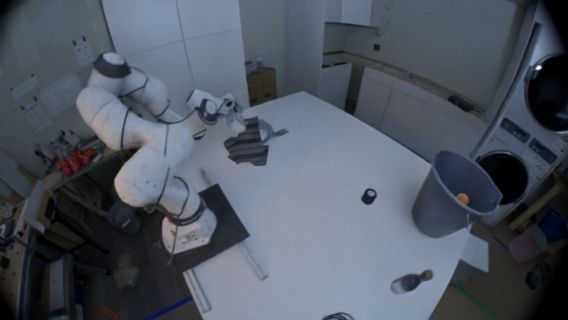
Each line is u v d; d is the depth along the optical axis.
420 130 1.802
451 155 0.561
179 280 1.152
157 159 0.378
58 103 0.980
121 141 0.361
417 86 1.648
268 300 0.481
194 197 0.521
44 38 0.649
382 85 1.984
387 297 0.447
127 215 1.318
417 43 1.793
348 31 2.540
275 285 0.517
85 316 0.756
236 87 1.434
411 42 1.853
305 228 0.668
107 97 0.349
